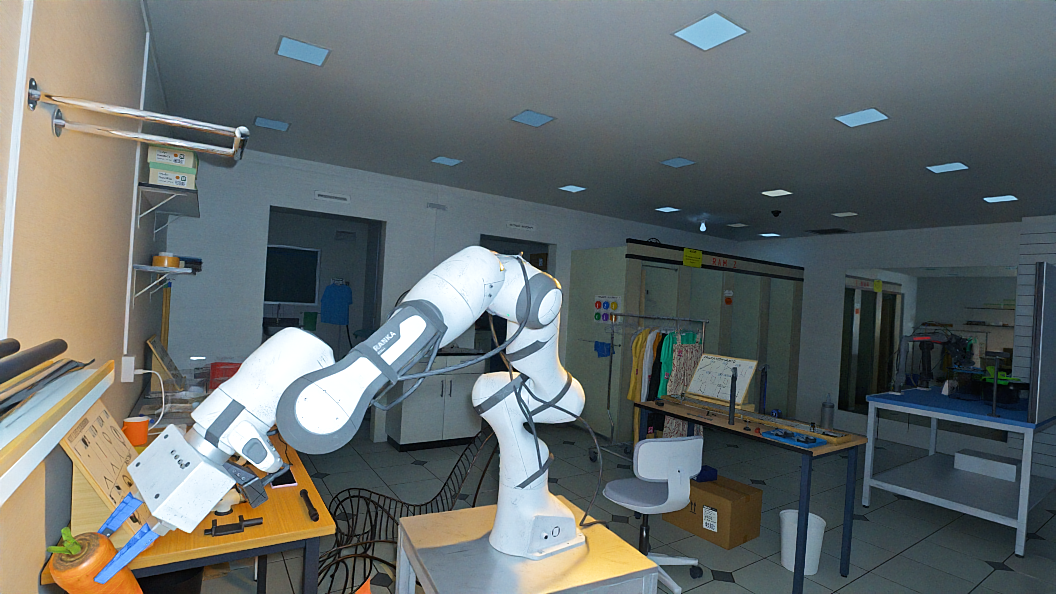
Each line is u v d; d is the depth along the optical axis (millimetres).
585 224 6050
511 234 5483
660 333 4067
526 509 1092
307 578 1310
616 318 5225
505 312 892
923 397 3836
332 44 2244
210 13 2020
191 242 3875
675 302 5599
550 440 5158
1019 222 4988
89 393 511
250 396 647
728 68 2256
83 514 1075
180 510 573
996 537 3278
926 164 3406
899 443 5778
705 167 3855
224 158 3980
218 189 3965
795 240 6987
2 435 357
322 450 601
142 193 2265
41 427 356
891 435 5868
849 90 2384
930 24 1796
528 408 1085
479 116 3058
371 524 2298
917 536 3257
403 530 1180
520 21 1978
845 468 4709
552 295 869
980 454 4051
